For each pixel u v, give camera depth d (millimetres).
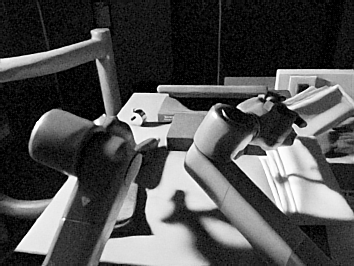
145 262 545
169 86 946
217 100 1041
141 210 658
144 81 3024
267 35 2760
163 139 918
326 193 621
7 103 2745
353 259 525
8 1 2918
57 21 2932
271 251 462
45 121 402
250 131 500
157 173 770
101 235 395
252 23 2733
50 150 395
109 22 2711
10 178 2259
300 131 795
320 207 596
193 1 2729
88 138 401
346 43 2591
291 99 852
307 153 705
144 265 541
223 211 513
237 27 2771
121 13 2791
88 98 3084
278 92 1002
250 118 540
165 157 832
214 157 513
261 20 2709
